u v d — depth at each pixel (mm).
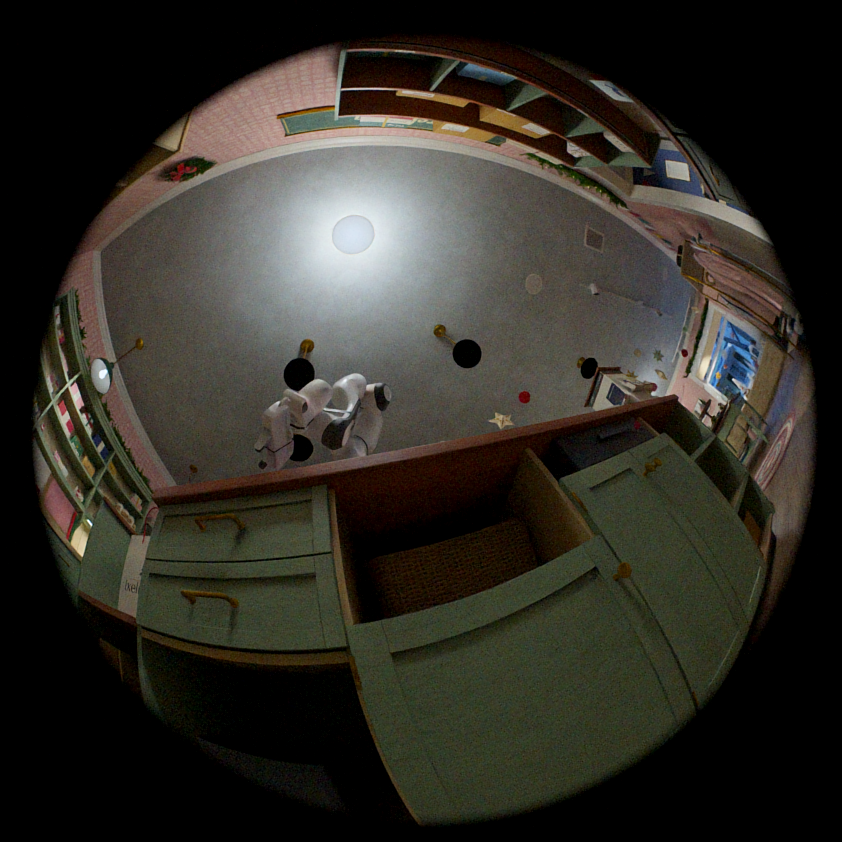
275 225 1299
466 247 1842
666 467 515
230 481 427
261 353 1856
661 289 2622
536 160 1211
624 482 485
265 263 1452
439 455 522
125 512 1083
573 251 2041
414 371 2425
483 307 2225
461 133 759
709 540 304
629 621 242
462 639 271
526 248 1947
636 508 424
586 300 2451
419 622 287
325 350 2045
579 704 160
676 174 718
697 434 735
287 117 491
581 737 111
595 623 260
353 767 160
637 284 2469
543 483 540
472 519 721
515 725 157
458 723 170
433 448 531
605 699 152
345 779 108
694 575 262
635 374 3586
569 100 233
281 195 1161
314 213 1351
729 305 1239
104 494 915
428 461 522
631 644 212
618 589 291
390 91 431
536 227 1824
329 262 1631
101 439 960
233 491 417
